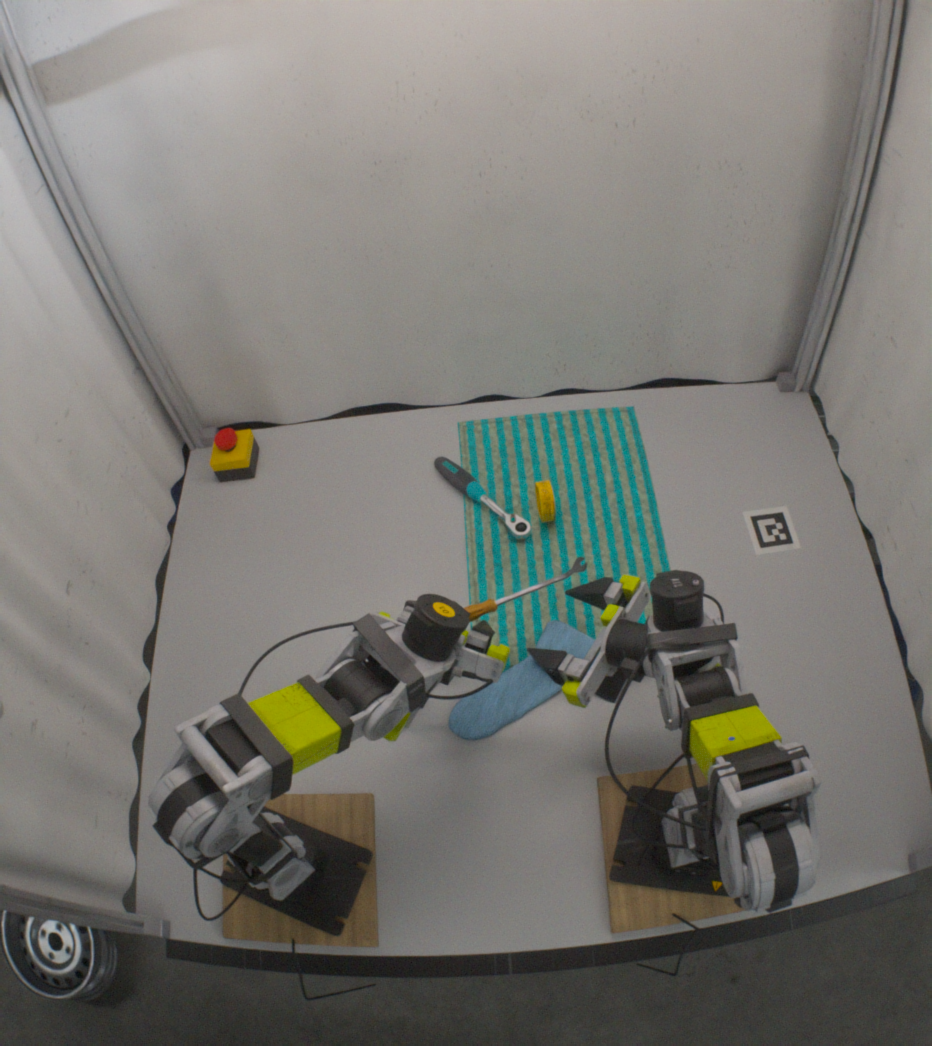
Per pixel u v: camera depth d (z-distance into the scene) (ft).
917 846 2.518
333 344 3.755
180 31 2.127
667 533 3.545
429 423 4.067
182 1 2.013
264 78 2.414
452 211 3.081
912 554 2.955
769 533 3.484
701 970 4.570
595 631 3.286
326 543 3.696
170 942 2.613
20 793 2.167
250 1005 4.652
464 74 2.479
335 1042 4.467
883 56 2.122
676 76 2.483
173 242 3.067
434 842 2.835
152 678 3.350
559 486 3.739
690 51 2.374
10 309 2.351
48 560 2.655
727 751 1.843
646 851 2.605
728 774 1.718
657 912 2.531
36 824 2.178
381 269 3.328
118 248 3.020
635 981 4.597
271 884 2.301
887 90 2.265
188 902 2.716
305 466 3.986
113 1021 4.488
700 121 2.671
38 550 2.585
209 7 2.073
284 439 4.112
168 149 2.601
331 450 4.029
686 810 2.196
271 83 2.441
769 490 3.624
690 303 3.604
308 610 3.493
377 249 3.224
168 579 3.663
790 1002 4.274
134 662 3.219
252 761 1.794
